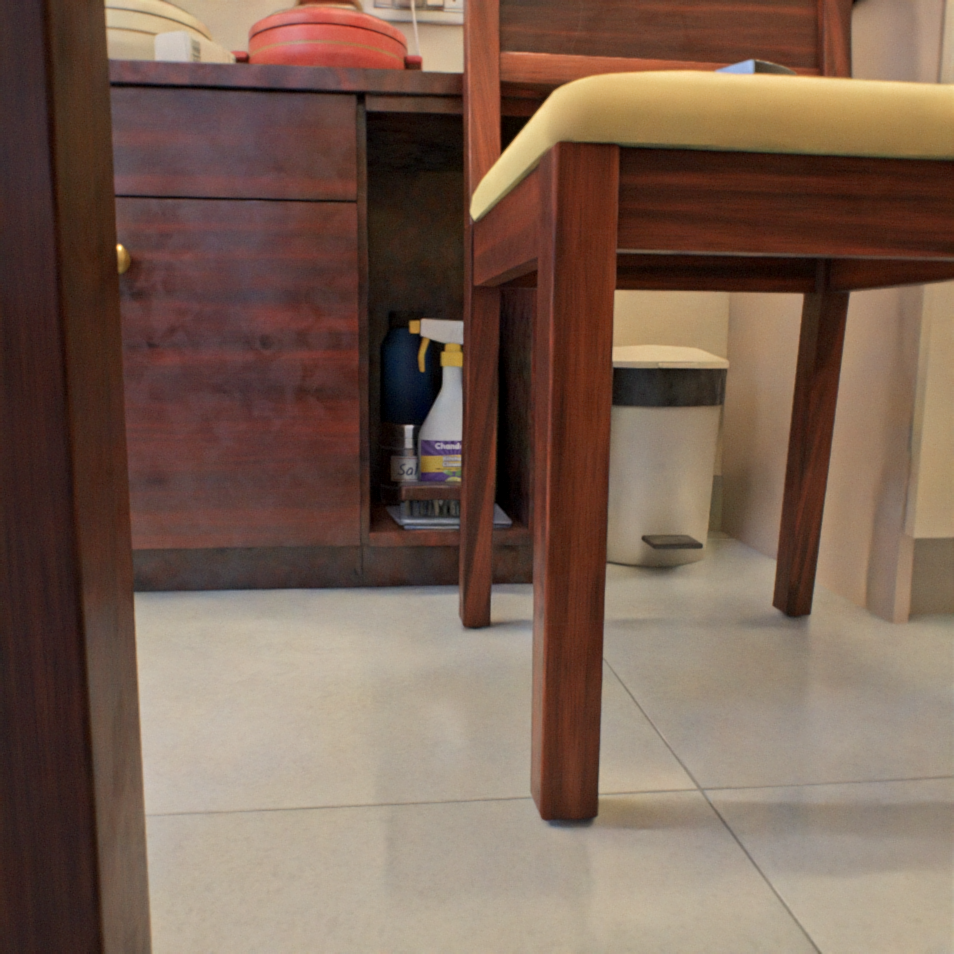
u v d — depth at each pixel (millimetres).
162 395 1042
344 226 1035
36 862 327
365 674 849
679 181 537
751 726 740
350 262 1042
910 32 975
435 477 1191
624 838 570
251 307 1038
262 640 944
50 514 309
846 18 934
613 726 738
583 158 521
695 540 1226
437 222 1391
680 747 700
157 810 599
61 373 303
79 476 313
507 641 947
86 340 322
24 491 307
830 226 554
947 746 705
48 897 330
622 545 1279
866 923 487
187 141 1003
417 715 756
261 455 1064
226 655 898
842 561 1127
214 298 1032
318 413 1064
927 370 955
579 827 582
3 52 286
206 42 1028
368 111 1024
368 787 633
